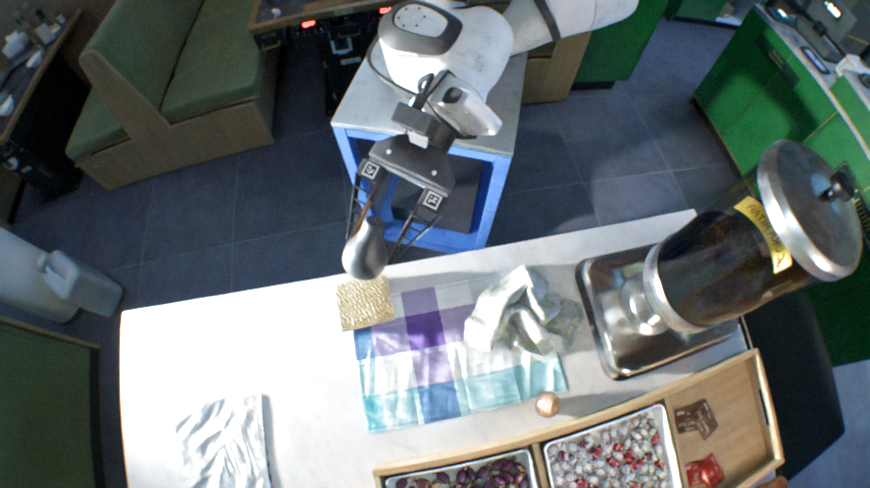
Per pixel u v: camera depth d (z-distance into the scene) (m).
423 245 1.429
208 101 1.493
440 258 0.749
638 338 0.641
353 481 0.577
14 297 1.049
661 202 1.767
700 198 1.787
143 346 0.654
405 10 0.420
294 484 0.568
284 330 0.684
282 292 0.715
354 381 0.650
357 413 0.627
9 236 1.027
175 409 0.603
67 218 1.693
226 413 0.609
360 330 0.688
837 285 1.191
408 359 0.668
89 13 1.594
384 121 0.840
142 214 1.703
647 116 2.013
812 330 0.894
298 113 1.965
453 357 0.671
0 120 1.107
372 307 0.680
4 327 0.828
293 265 1.603
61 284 1.126
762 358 0.868
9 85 1.264
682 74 2.218
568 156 1.863
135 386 0.617
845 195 0.236
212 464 0.567
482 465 0.568
